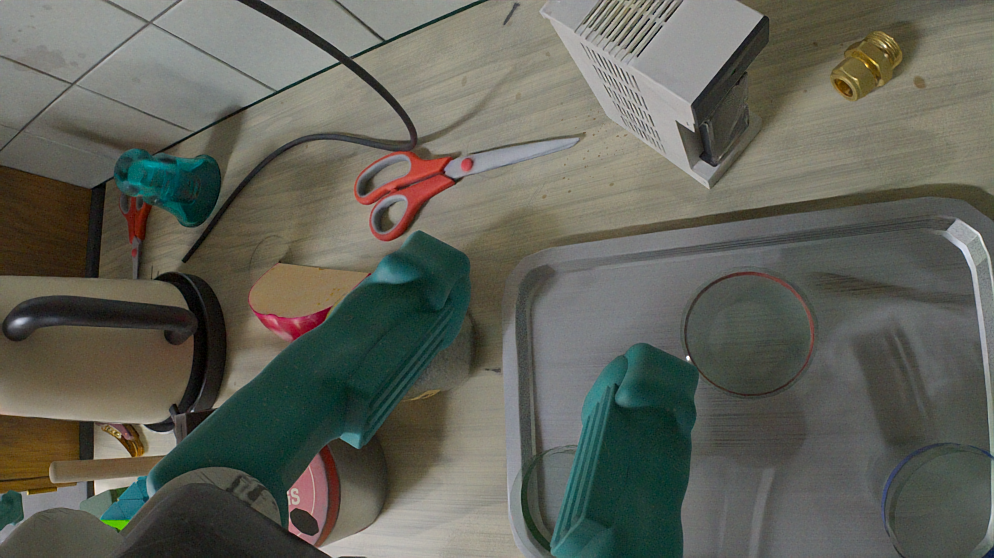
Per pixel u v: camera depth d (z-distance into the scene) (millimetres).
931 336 274
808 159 320
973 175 276
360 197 465
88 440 658
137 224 633
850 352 293
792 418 302
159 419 514
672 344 339
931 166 287
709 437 321
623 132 376
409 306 99
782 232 307
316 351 87
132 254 629
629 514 80
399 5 444
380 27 470
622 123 366
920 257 282
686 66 231
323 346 89
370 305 99
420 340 96
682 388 96
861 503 279
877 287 290
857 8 315
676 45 234
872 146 303
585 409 110
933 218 273
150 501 60
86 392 430
